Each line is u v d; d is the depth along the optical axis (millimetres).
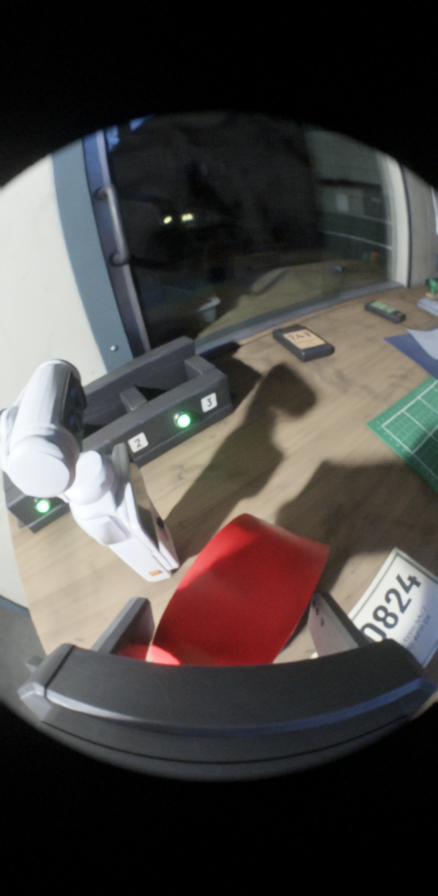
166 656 104
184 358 330
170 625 104
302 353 383
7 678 656
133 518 134
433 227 584
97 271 256
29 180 117
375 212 1501
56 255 216
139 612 102
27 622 935
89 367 330
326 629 89
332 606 97
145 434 279
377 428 292
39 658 55
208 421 321
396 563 192
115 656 55
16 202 131
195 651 97
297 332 423
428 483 235
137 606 106
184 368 339
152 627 112
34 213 160
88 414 295
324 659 51
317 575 109
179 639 101
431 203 481
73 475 95
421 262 661
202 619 101
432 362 370
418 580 175
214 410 317
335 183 1603
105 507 135
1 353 241
